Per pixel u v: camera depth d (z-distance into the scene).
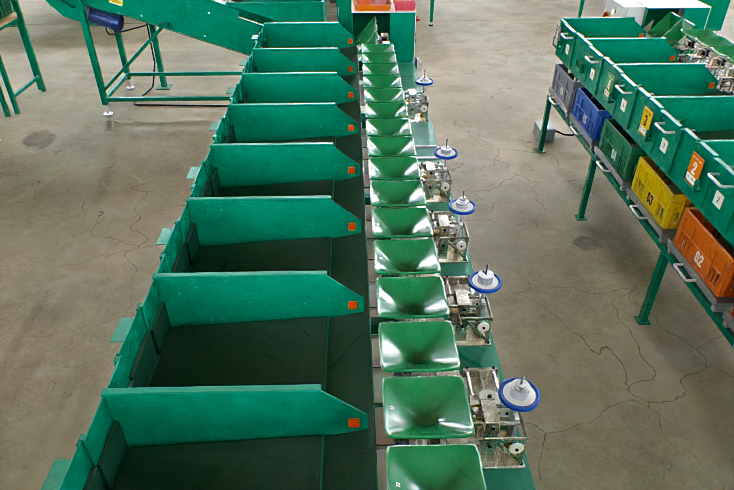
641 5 3.625
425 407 1.196
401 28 3.563
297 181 2.243
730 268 2.013
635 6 3.605
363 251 1.830
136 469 1.253
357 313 1.602
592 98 3.565
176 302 1.573
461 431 1.114
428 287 1.477
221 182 2.239
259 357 1.496
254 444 1.282
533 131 4.307
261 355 1.501
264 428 1.280
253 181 2.239
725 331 2.038
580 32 3.629
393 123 2.294
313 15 4.240
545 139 4.193
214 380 1.444
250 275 1.519
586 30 3.623
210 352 1.524
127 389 1.208
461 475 1.054
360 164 2.307
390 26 3.555
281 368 1.459
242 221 1.886
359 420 1.268
